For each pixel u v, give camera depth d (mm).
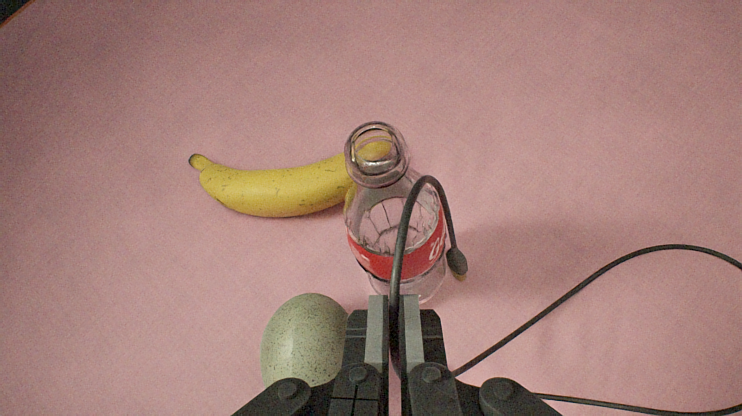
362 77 408
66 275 378
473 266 336
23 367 355
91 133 428
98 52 464
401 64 407
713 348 295
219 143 404
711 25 380
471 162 365
